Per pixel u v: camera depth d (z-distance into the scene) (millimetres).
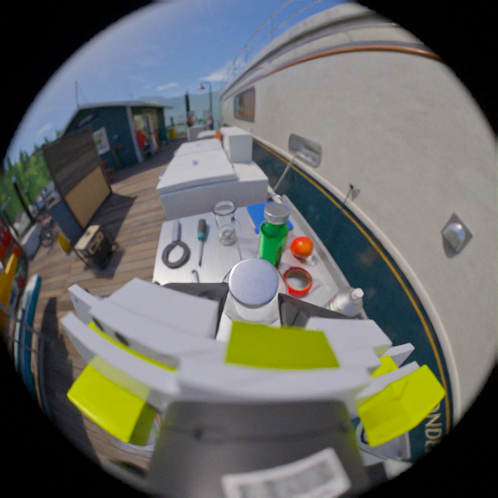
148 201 2401
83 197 1776
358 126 517
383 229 583
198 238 534
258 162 2155
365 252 725
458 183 171
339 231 912
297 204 1373
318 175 966
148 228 1917
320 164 917
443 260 291
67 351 619
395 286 543
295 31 327
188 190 722
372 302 699
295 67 656
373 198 600
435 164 241
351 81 384
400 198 452
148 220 2027
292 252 494
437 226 305
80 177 1575
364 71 278
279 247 367
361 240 741
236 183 773
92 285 1242
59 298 986
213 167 802
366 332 56
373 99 351
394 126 338
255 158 2246
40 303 772
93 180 2036
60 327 752
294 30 323
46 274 1144
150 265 1505
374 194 587
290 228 501
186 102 6738
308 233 557
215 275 460
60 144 769
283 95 986
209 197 788
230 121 3586
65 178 1161
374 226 624
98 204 2305
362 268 762
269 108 1318
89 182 1909
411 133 281
